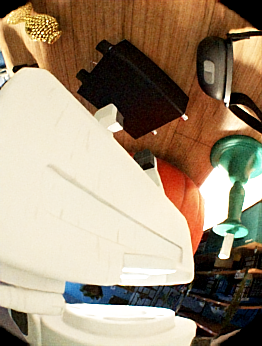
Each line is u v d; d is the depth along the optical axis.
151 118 0.206
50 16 0.136
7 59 0.240
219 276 1.870
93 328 0.053
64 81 0.258
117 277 0.065
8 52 0.223
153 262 0.074
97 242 0.062
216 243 2.312
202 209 0.279
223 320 0.946
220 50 0.107
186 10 0.105
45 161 0.052
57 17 0.150
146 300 5.747
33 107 0.052
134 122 0.224
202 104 0.201
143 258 0.073
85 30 0.165
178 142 0.279
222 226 0.185
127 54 0.154
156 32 0.143
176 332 0.053
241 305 1.019
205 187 0.349
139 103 0.194
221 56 0.111
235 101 0.150
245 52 0.114
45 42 0.193
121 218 0.084
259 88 0.138
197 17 0.107
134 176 0.102
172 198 0.243
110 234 0.074
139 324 0.054
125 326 0.053
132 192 0.095
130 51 0.158
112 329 0.052
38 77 0.056
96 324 0.054
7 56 0.233
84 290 2.349
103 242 0.064
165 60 0.171
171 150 0.303
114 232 0.076
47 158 0.053
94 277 0.055
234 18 0.086
